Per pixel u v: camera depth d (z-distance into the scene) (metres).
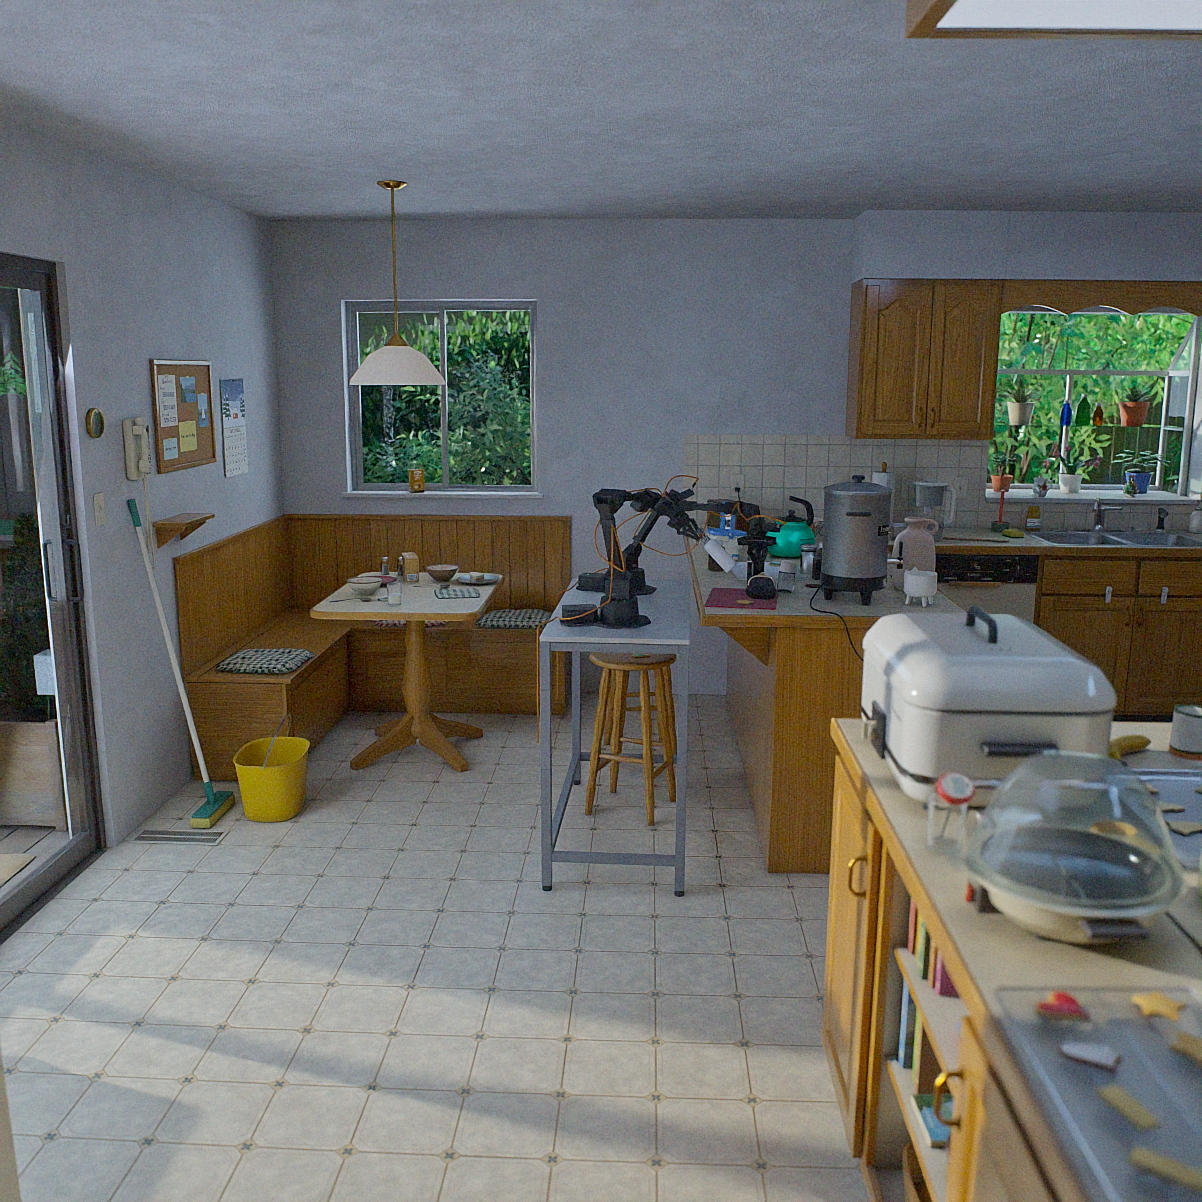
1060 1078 1.224
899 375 5.313
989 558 5.168
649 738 4.228
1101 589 5.177
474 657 5.553
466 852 4.016
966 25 2.091
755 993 3.104
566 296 5.622
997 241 5.162
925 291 5.230
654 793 4.586
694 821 4.301
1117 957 1.515
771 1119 2.573
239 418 5.221
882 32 2.455
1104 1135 1.129
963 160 3.939
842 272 5.538
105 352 3.926
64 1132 2.505
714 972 3.214
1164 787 2.139
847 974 2.360
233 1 2.252
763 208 5.159
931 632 2.171
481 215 5.428
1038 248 5.159
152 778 4.352
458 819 4.313
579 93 3.025
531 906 3.611
